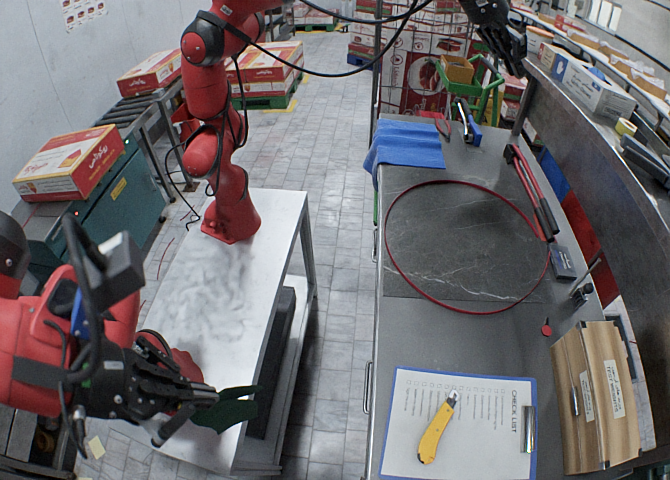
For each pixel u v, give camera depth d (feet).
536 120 3.350
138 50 7.131
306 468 3.824
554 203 3.024
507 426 1.673
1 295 0.574
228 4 1.491
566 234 2.736
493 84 4.047
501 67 14.576
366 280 5.860
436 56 5.647
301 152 8.429
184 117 8.578
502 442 1.610
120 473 3.413
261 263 3.193
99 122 5.488
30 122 4.131
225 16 1.567
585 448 1.299
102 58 5.793
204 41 1.568
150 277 5.841
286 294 4.719
